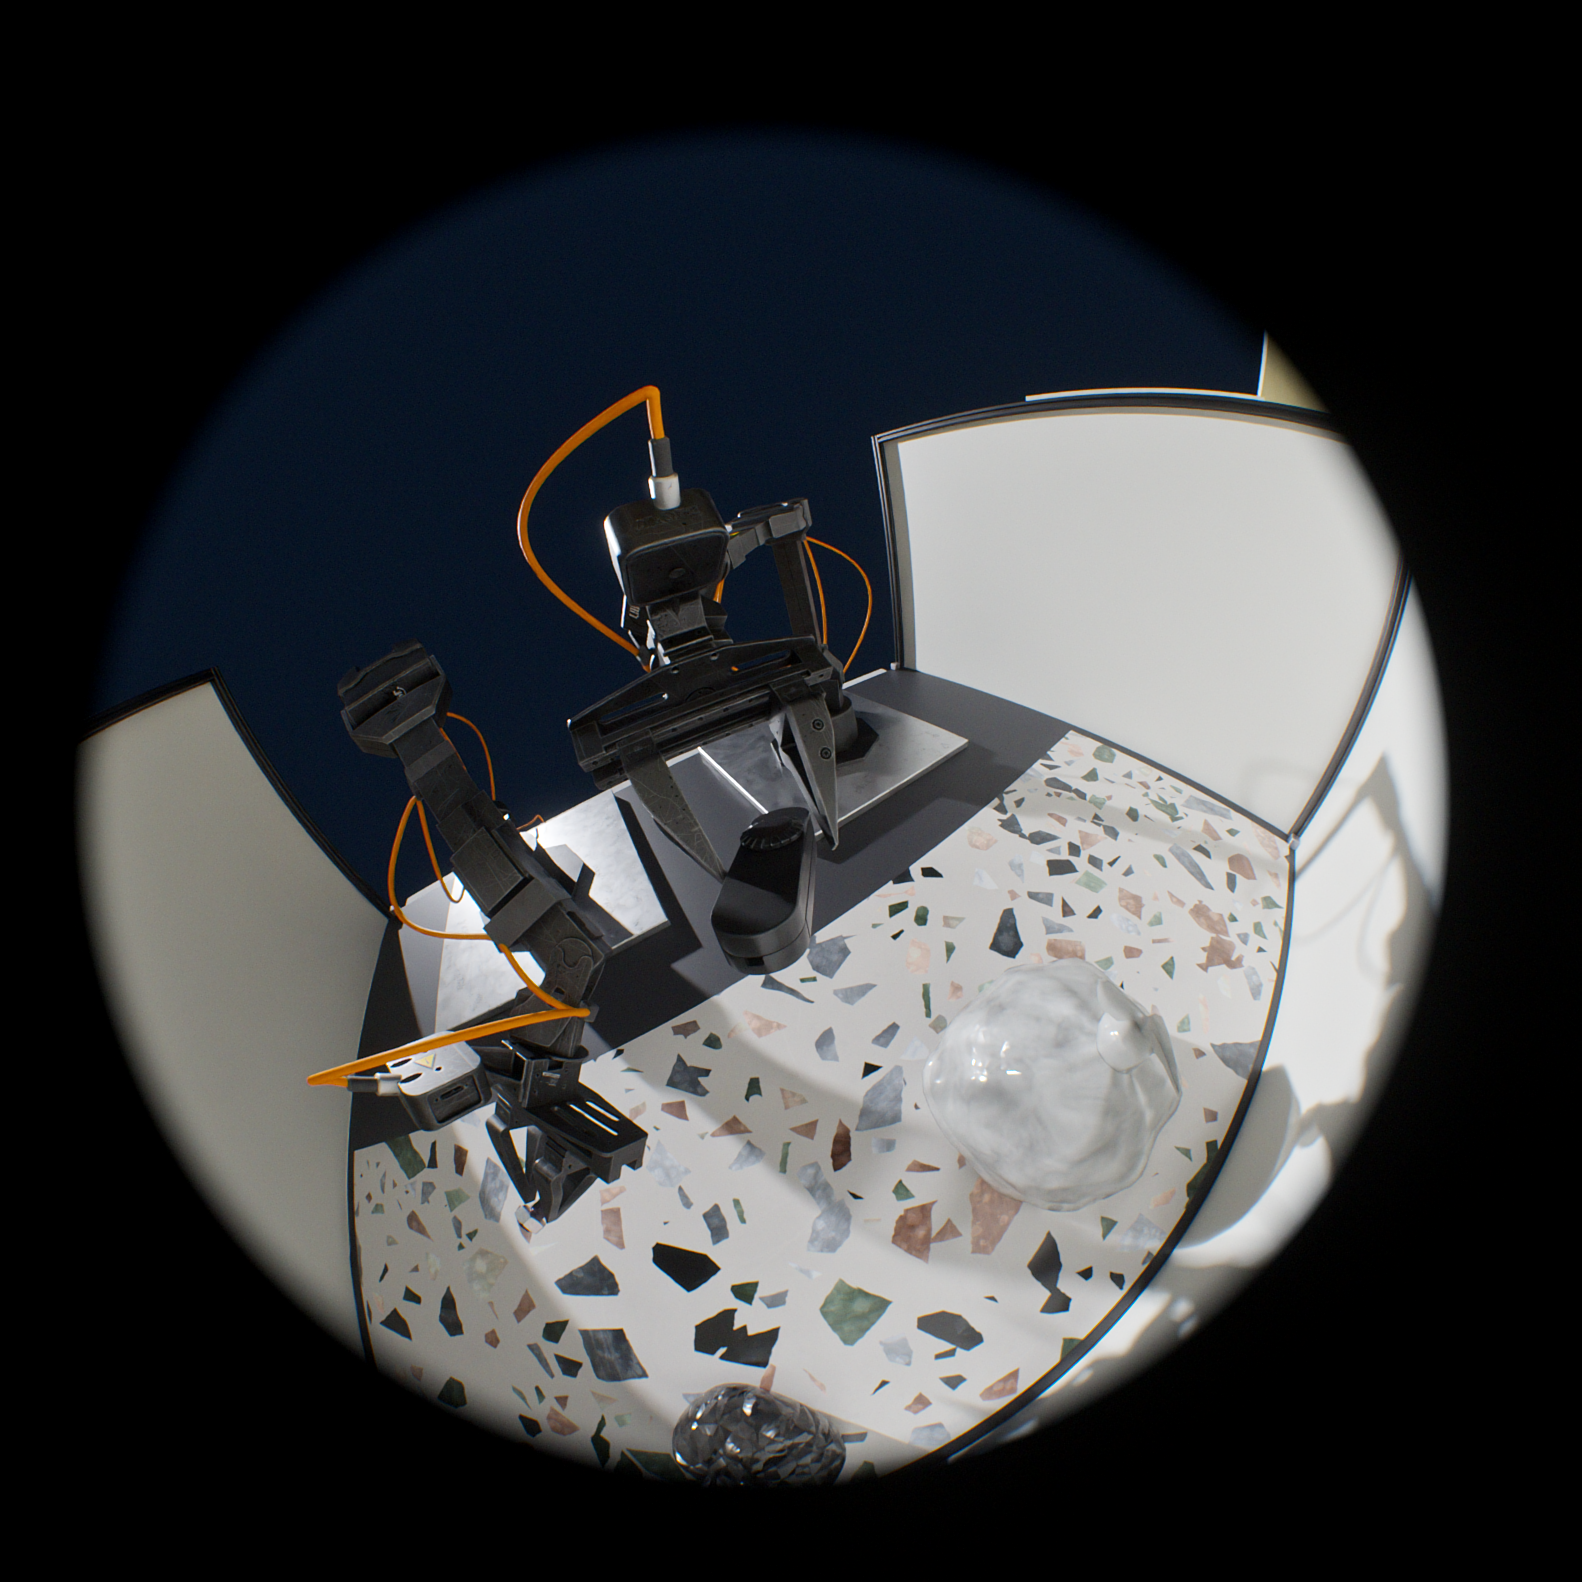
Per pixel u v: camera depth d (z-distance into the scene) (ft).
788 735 0.722
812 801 0.657
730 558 1.014
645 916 1.610
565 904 0.743
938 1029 1.033
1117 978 0.934
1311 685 0.645
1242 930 0.794
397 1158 0.746
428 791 0.735
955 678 2.947
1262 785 1.045
